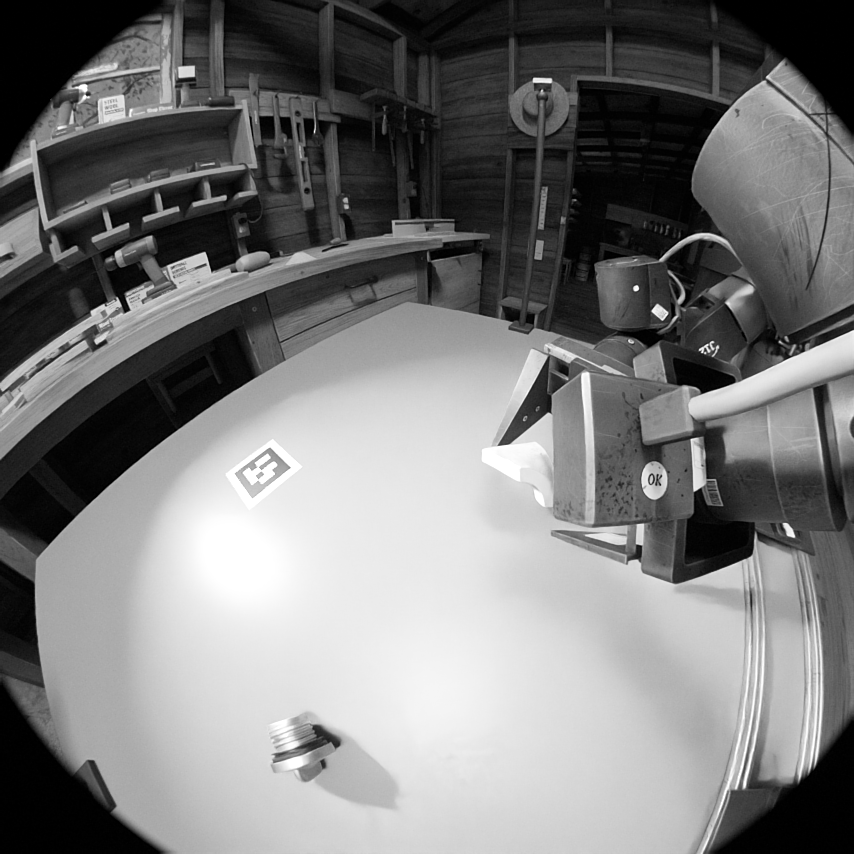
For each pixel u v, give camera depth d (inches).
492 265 74.92
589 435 2.52
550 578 9.64
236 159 24.67
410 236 50.93
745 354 41.76
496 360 22.95
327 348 25.48
